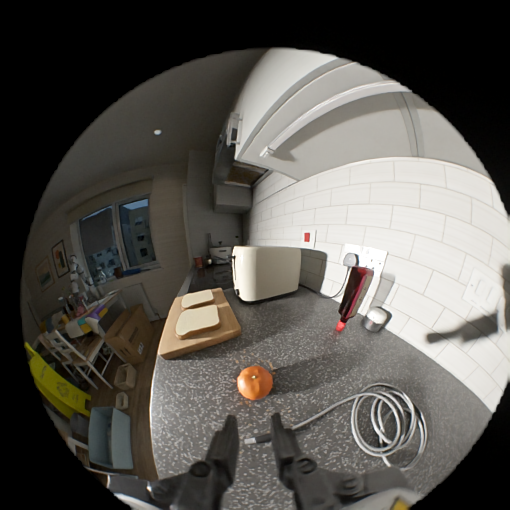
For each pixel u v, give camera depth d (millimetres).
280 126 106
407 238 164
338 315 332
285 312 342
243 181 625
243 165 428
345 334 256
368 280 185
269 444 79
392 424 63
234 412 113
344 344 227
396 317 233
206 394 129
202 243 993
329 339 244
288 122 91
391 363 160
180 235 1201
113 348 552
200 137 409
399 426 51
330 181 280
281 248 337
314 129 101
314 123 83
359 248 286
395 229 184
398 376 129
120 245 799
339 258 370
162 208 893
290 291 438
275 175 491
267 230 734
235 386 149
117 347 556
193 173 601
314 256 468
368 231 253
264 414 115
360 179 198
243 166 432
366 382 141
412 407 63
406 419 57
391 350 190
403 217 152
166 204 898
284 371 178
